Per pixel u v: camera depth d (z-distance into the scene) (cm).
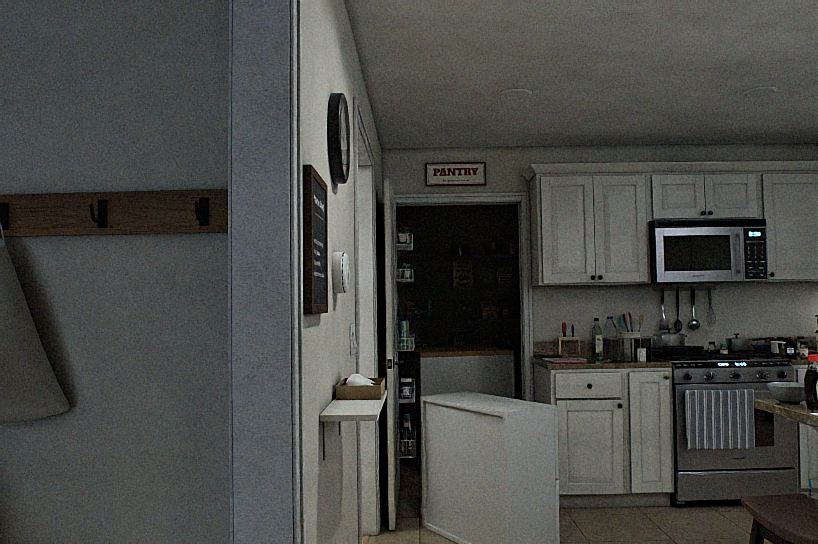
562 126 423.0
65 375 150.5
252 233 133.0
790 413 221.8
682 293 470.6
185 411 149.6
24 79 154.0
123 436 149.6
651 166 441.6
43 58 154.1
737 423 392.0
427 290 705.2
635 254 440.4
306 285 147.4
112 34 154.0
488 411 332.1
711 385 400.3
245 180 133.5
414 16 257.9
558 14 257.2
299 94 138.2
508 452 320.0
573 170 443.9
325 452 174.3
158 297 150.9
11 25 154.7
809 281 468.0
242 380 131.7
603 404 403.1
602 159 476.2
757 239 430.7
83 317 151.1
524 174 470.6
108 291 151.2
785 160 438.0
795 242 438.0
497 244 678.8
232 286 132.6
